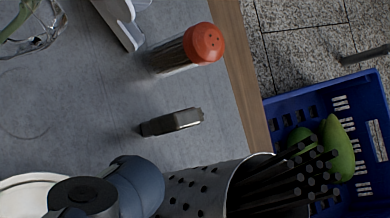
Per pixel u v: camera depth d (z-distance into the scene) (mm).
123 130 695
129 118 701
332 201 1608
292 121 1572
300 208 648
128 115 701
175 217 639
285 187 538
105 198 191
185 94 747
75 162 658
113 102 693
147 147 708
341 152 1494
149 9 738
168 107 731
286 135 1554
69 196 190
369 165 1586
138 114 708
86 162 664
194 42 659
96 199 190
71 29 678
